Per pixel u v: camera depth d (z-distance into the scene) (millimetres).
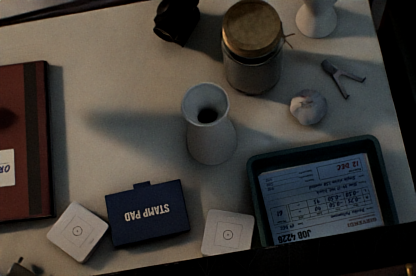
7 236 1104
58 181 1122
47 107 1138
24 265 1091
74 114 1149
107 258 1087
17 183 1106
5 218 1093
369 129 1117
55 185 1120
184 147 1125
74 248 1077
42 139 1123
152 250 1086
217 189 1105
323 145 1083
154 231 1079
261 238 1052
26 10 1224
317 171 1095
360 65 1145
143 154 1126
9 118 1134
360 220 1072
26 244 1099
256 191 1073
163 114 1141
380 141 1111
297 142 1117
